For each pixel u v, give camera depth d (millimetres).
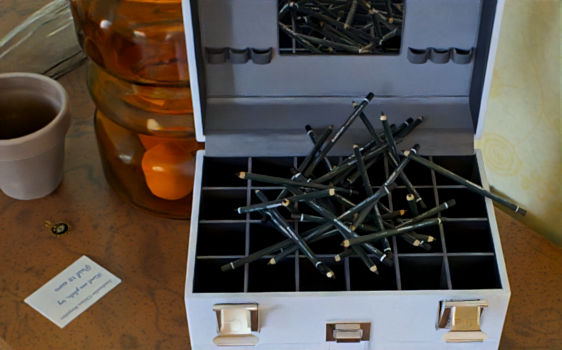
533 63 939
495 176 1063
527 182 1033
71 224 1006
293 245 736
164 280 959
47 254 977
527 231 1021
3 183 1001
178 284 957
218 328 728
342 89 843
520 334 929
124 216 1016
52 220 1009
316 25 795
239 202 806
